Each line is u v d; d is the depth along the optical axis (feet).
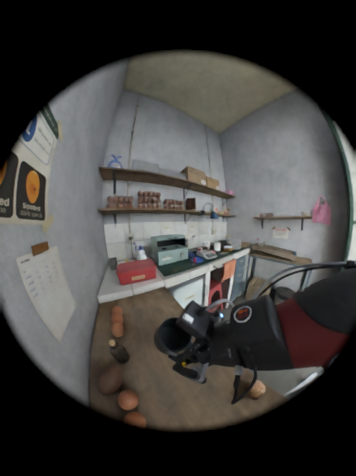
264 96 1.654
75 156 0.748
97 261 1.763
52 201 0.519
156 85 1.791
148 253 3.576
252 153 3.735
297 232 2.878
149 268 1.894
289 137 2.091
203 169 4.560
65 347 0.311
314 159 1.681
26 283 0.226
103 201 2.563
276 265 3.724
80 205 1.122
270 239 3.920
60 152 0.465
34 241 0.340
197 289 2.518
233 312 0.332
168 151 3.437
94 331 0.769
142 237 3.393
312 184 2.054
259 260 4.462
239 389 0.297
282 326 0.196
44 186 0.390
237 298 4.402
